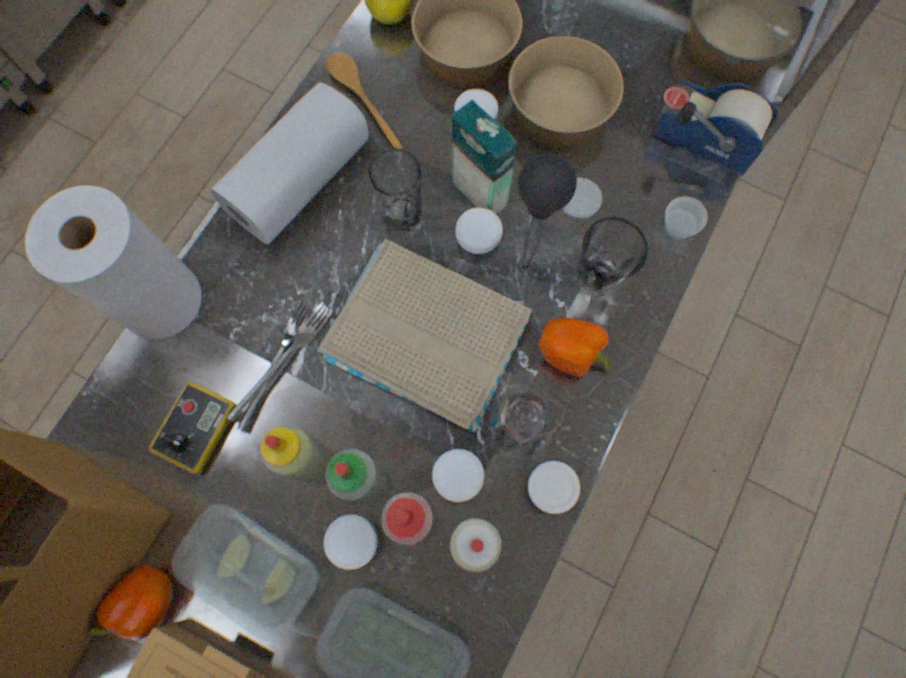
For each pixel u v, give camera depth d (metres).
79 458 0.895
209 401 0.915
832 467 1.772
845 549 1.710
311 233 1.013
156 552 0.880
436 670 0.794
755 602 1.675
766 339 1.877
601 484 1.763
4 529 0.889
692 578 1.693
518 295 0.982
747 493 1.754
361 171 1.043
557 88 1.076
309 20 2.209
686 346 1.873
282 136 0.946
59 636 0.763
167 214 2.003
